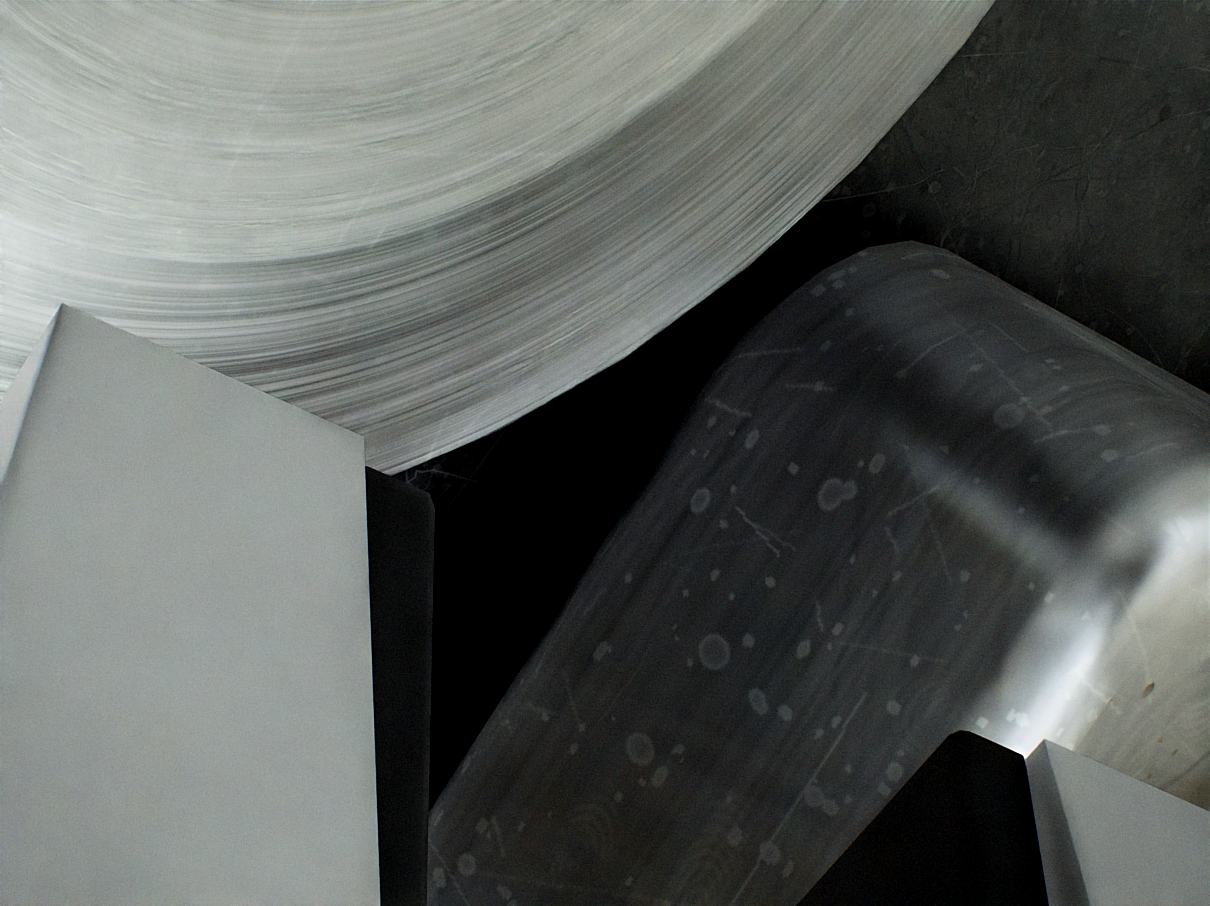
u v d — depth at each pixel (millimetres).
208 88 293
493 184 319
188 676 62
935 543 391
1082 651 379
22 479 64
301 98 300
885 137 459
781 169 346
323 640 65
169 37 288
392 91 306
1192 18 485
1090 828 75
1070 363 402
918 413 398
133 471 66
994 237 483
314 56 298
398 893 63
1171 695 389
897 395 401
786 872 392
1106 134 486
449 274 323
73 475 65
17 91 282
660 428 453
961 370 400
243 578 65
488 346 333
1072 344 408
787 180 348
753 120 338
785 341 412
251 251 306
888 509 396
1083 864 73
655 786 406
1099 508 382
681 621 410
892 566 394
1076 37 472
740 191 344
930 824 75
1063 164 484
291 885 59
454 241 320
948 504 391
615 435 456
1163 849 76
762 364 413
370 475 71
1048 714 380
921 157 465
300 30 296
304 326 315
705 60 327
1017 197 481
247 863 59
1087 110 481
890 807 77
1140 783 77
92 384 67
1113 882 74
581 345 342
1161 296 513
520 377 339
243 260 306
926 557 391
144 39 287
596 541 465
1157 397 401
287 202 305
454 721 466
